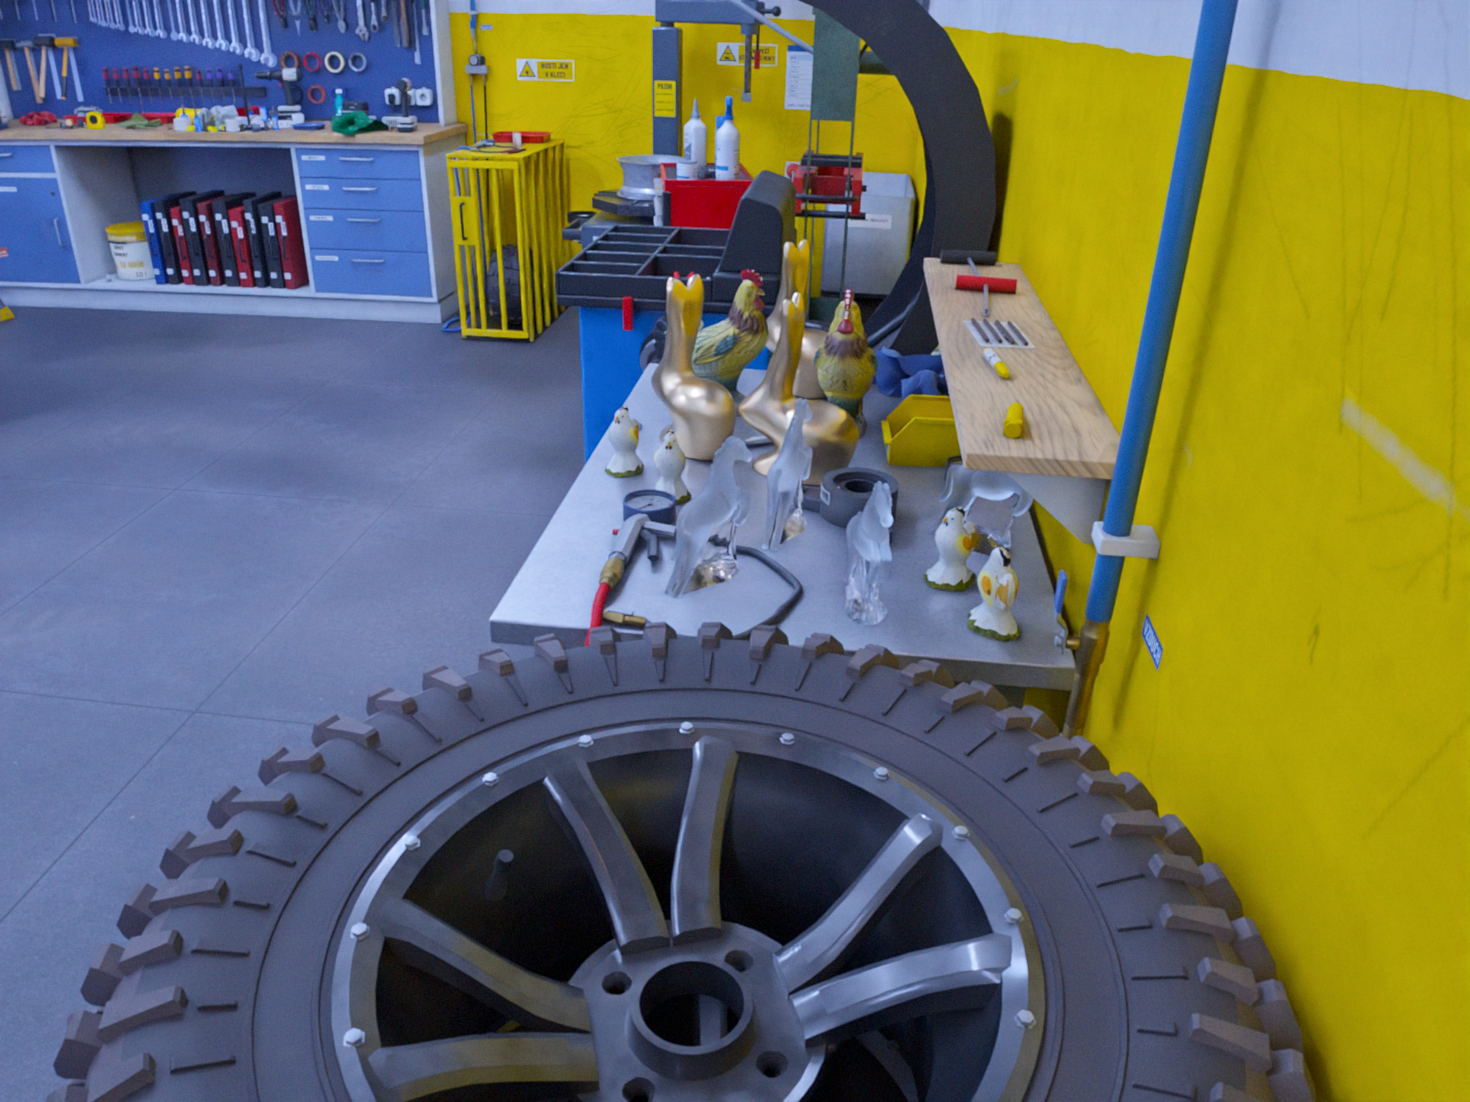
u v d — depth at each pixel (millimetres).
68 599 2893
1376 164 555
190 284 5522
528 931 710
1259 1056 502
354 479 3668
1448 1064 430
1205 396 811
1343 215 592
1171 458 885
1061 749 713
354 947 565
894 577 1241
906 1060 783
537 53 5330
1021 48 1905
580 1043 592
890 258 4821
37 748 2311
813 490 1412
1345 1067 515
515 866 696
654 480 1473
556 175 5360
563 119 5467
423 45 5338
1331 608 578
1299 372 641
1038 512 1457
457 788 691
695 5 4802
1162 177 963
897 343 2135
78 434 3991
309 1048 511
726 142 3813
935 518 1388
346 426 4118
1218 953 565
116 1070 474
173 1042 495
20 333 5196
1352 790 537
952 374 1216
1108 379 1119
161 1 5362
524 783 703
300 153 5090
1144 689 913
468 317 5568
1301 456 631
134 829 2097
